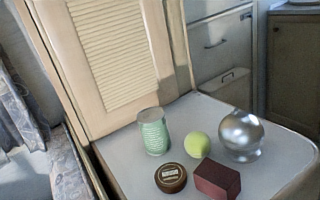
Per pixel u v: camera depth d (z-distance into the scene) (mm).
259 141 451
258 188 423
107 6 561
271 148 503
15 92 675
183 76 788
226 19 1255
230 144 464
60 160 672
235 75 1308
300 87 1428
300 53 1339
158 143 545
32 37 510
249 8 1324
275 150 495
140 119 540
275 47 1463
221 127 485
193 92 819
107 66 612
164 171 482
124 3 582
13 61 783
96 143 673
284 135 529
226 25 1269
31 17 498
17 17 751
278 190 410
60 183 595
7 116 783
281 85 1541
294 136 519
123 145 634
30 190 960
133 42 628
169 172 477
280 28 1382
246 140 445
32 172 940
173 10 686
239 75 1292
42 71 841
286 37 1373
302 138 508
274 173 444
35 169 943
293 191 413
